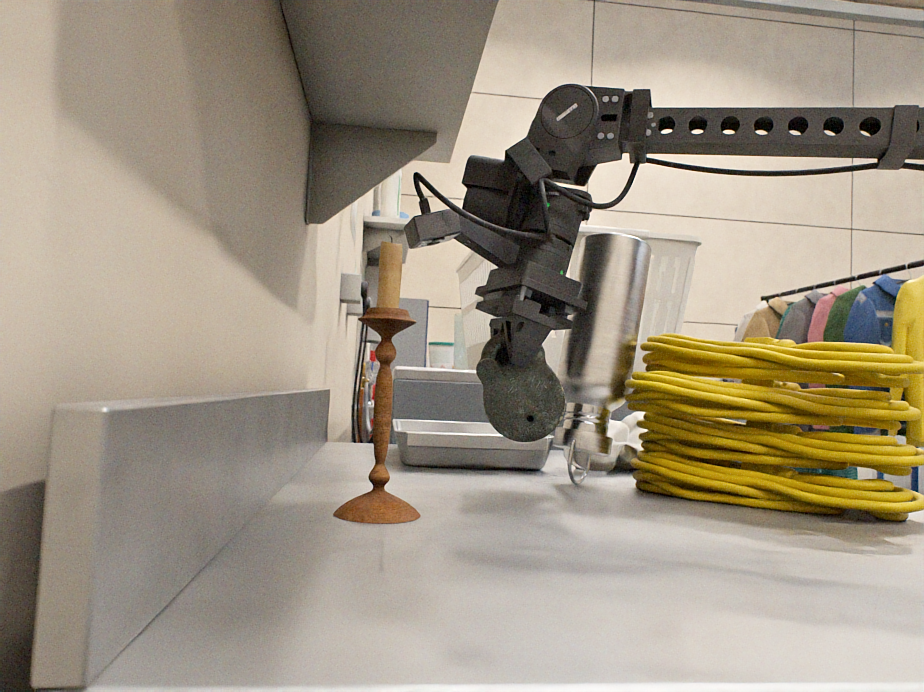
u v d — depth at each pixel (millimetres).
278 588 288
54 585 189
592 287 657
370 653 223
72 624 189
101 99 260
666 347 616
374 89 793
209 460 311
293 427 604
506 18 12432
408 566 333
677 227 12599
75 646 189
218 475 330
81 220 248
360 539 386
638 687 208
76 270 247
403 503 456
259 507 451
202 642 226
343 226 1605
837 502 525
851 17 2298
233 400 355
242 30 484
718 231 12688
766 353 557
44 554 189
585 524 460
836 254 12939
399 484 605
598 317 647
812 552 406
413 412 1078
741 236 12736
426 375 1084
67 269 240
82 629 189
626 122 615
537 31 12488
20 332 211
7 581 211
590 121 599
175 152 351
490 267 1297
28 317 215
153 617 244
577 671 217
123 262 290
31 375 219
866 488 524
